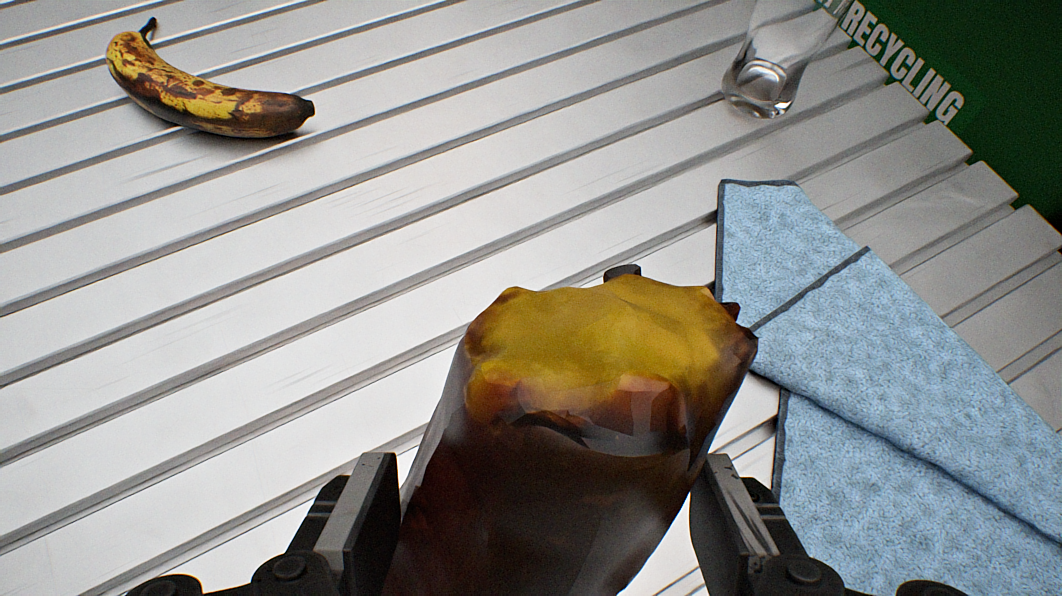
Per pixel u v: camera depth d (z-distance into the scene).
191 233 0.473
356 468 0.143
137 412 0.409
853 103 0.583
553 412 0.116
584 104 0.559
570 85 0.569
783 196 0.509
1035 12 0.654
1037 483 0.410
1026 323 0.487
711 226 0.508
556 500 0.116
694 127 0.556
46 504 0.380
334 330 0.445
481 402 0.122
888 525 0.406
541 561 0.127
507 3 0.613
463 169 0.517
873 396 0.425
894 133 0.582
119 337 0.443
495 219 0.497
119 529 0.377
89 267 0.454
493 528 0.128
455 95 0.554
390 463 0.147
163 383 0.421
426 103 0.558
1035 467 0.414
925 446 0.411
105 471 0.391
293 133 0.522
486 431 0.121
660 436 0.114
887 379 0.433
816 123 0.568
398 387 0.429
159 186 0.490
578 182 0.519
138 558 0.371
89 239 0.464
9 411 0.404
